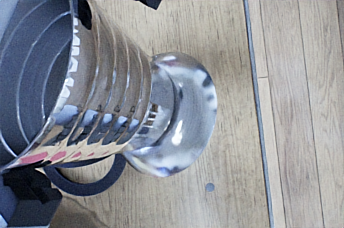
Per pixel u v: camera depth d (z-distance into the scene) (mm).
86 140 144
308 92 1184
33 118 178
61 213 496
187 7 480
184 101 184
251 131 480
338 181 1186
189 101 185
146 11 483
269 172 1197
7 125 170
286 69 1186
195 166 485
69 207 496
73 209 495
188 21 480
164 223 489
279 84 1188
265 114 1193
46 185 164
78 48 125
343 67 1176
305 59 1182
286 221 1198
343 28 1173
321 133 1185
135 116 158
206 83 189
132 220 491
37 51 179
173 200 488
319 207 1191
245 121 480
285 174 1195
